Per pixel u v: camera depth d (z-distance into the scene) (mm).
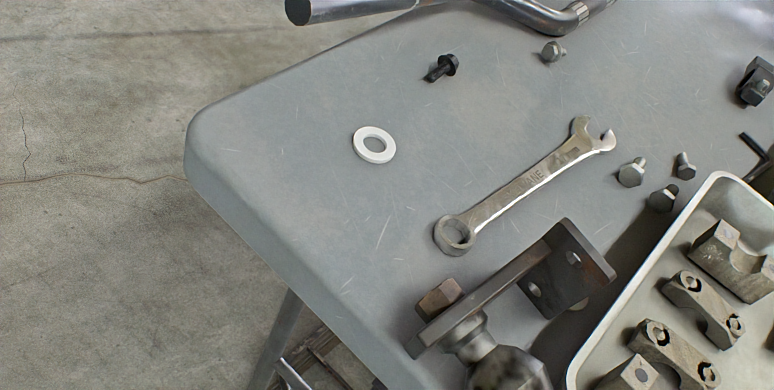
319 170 411
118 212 1174
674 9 697
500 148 478
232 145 400
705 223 503
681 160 532
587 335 404
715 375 393
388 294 374
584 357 343
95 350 1025
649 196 502
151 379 1027
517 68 542
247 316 1139
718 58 666
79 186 1179
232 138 403
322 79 459
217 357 1081
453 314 326
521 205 451
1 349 982
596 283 331
